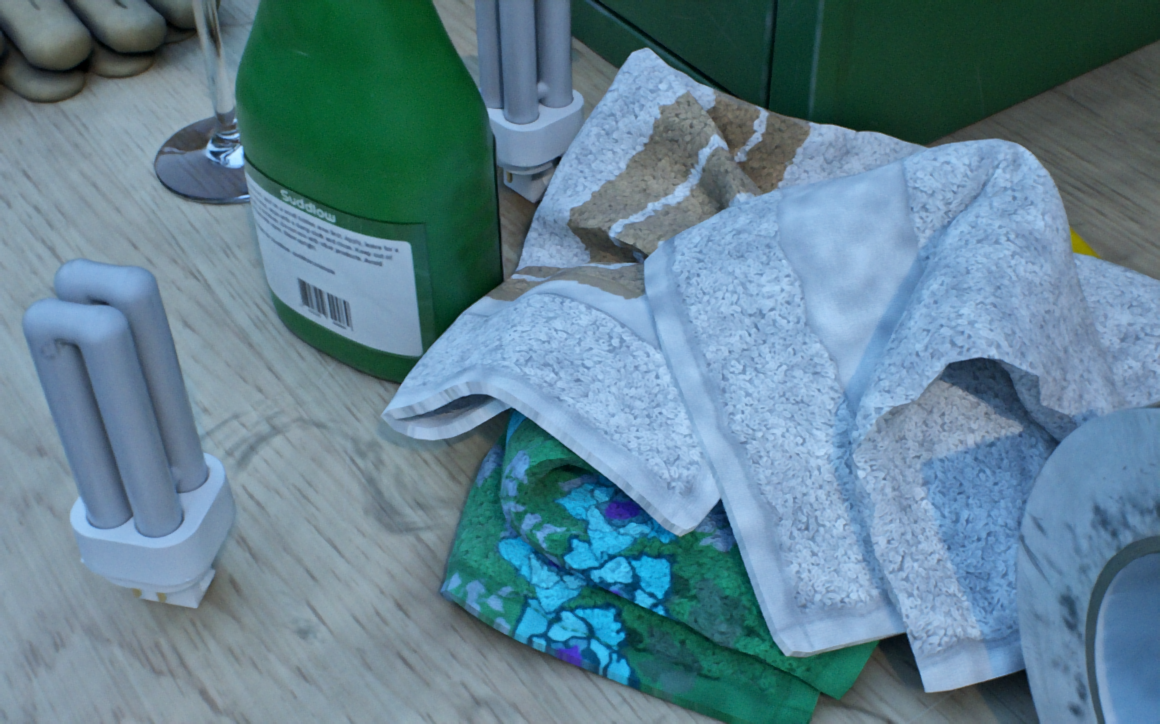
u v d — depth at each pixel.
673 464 0.377
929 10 0.510
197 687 0.375
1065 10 0.559
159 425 0.358
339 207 0.415
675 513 0.369
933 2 0.509
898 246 0.403
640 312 0.409
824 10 0.478
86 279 0.333
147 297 0.334
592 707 0.370
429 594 0.397
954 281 0.368
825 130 0.502
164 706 0.370
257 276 0.498
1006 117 0.570
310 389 0.457
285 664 0.380
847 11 0.485
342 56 0.390
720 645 0.378
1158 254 0.506
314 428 0.444
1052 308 0.376
